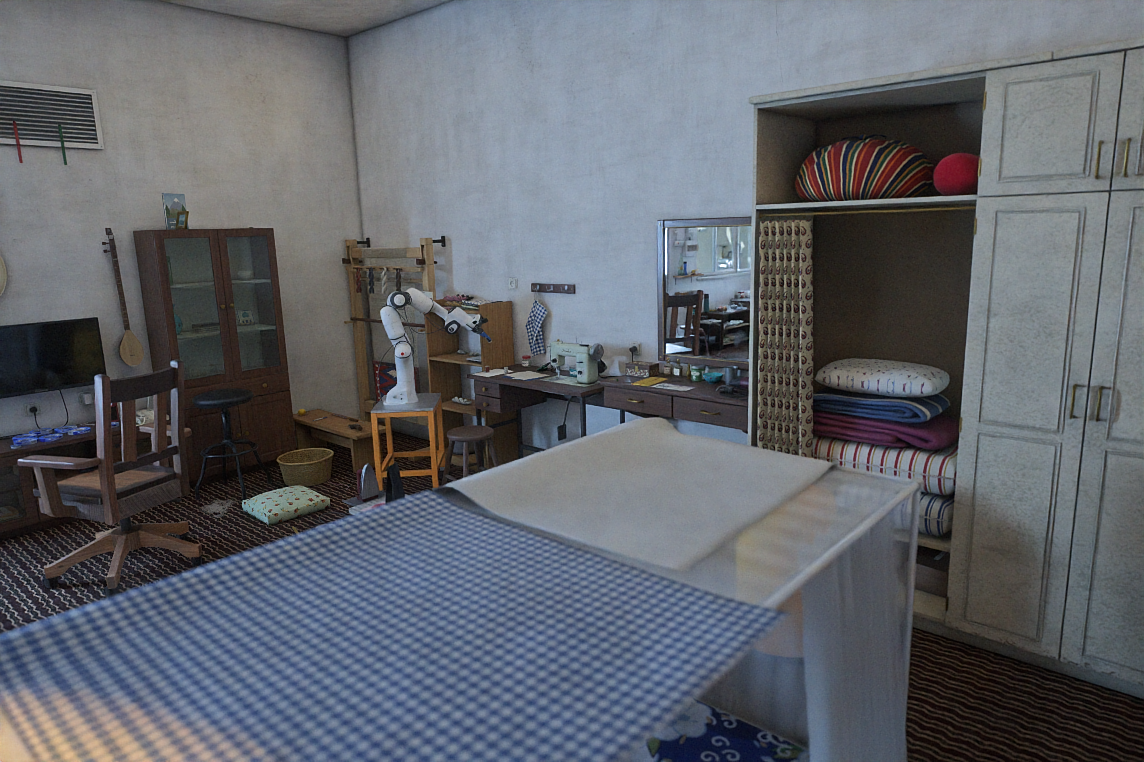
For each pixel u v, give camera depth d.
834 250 3.649
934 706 2.607
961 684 2.726
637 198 4.380
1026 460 2.687
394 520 1.799
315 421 5.658
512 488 1.979
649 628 1.296
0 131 4.408
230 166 5.425
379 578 1.513
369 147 6.035
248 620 1.360
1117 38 2.811
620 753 0.973
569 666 1.189
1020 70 2.509
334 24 5.618
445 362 5.587
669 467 2.162
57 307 4.719
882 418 3.190
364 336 6.289
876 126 3.426
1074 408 2.566
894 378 3.170
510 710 1.083
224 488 5.102
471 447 5.483
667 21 4.058
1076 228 2.475
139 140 4.964
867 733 1.935
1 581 3.779
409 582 1.493
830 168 3.124
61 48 4.589
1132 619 2.552
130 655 1.255
